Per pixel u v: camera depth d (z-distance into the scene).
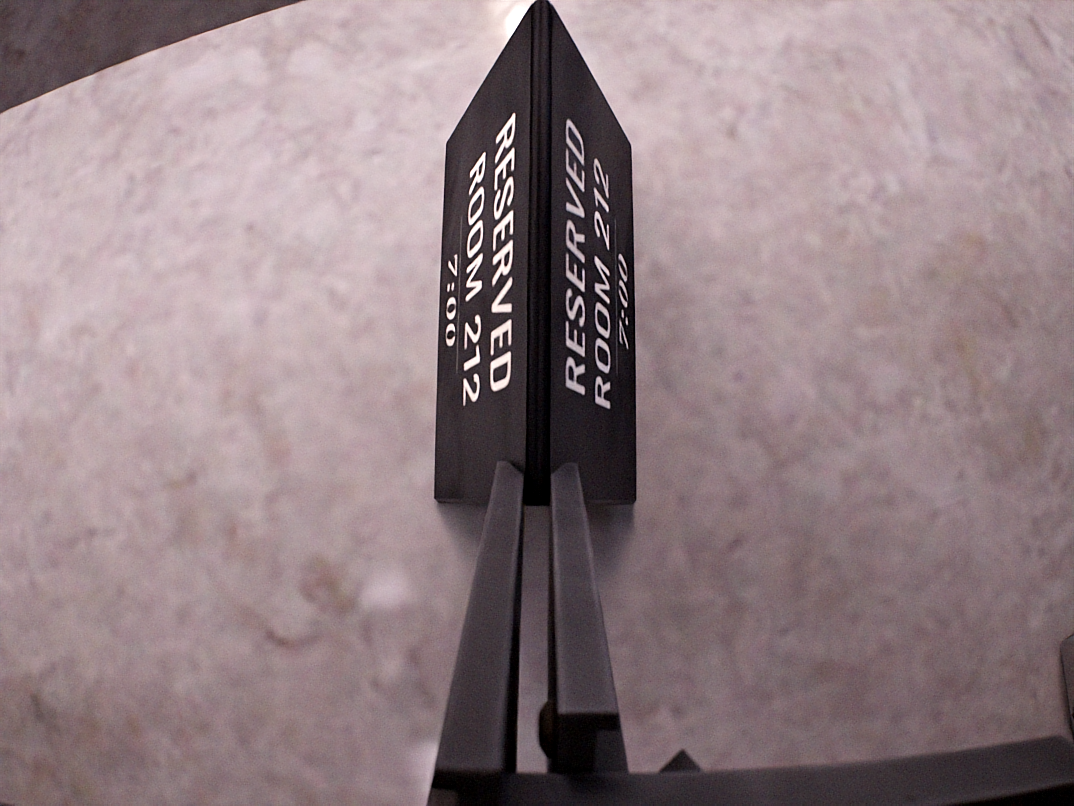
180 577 0.177
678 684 0.174
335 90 0.195
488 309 0.145
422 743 0.172
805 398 0.184
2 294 0.187
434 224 0.189
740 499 0.180
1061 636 0.175
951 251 0.190
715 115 0.194
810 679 0.174
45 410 0.182
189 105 0.194
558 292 0.128
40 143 0.193
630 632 0.176
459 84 0.195
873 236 0.190
